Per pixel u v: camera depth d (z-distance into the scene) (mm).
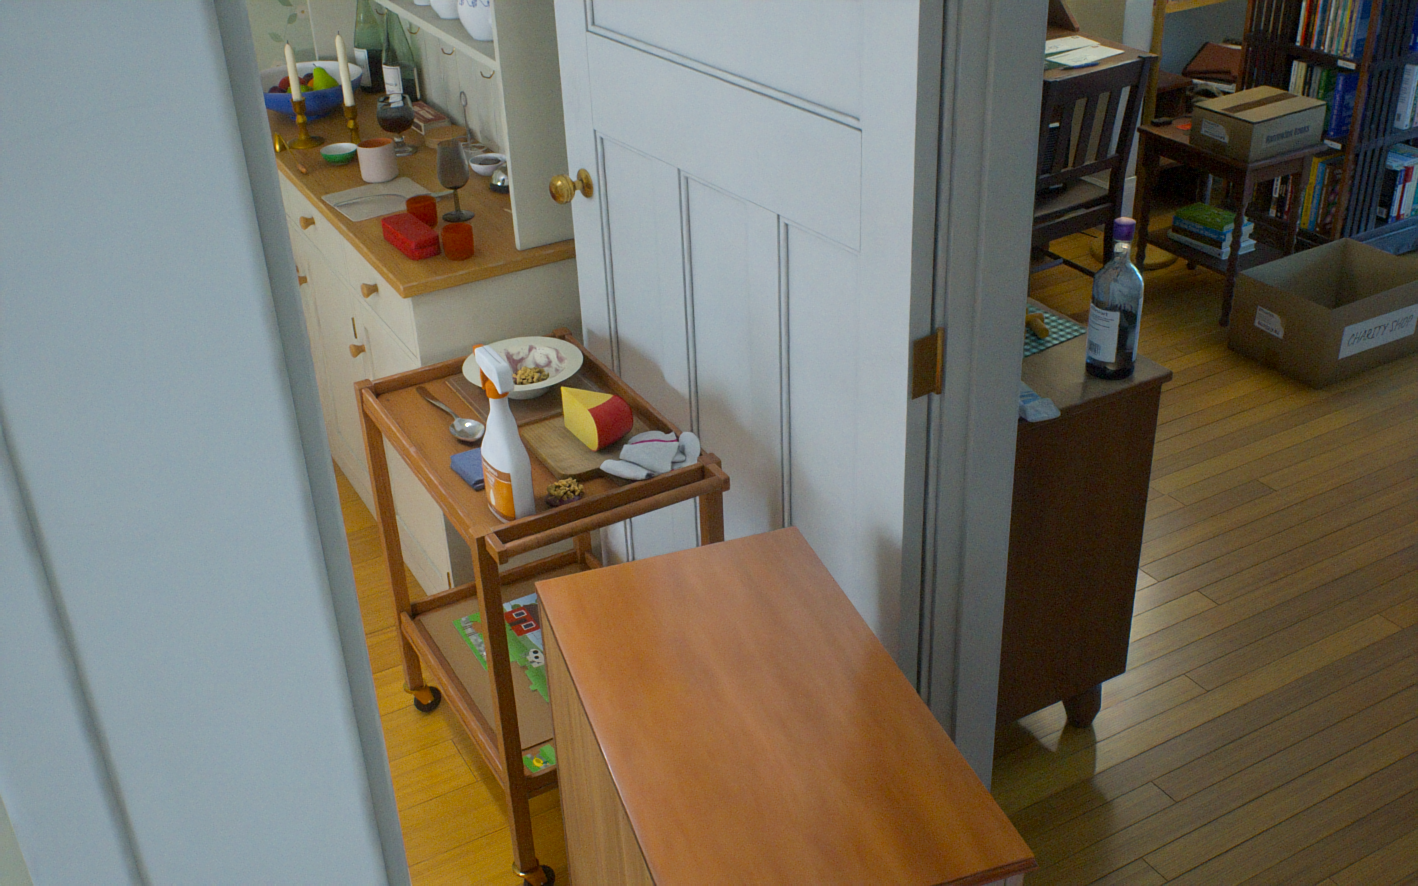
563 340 2685
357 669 330
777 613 1972
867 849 1592
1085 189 4184
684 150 2327
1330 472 3658
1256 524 3470
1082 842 2610
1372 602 3186
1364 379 4076
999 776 2765
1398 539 3391
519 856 2480
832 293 2128
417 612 2886
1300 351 4046
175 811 303
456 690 2635
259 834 316
